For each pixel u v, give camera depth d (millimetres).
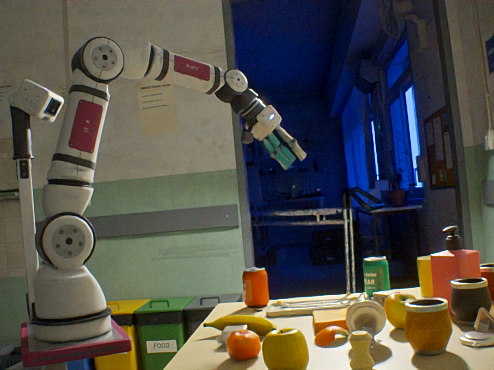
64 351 990
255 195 6452
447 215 3528
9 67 3129
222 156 2972
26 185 1265
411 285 4256
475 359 806
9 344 3089
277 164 11244
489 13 2363
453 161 2901
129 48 1199
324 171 11133
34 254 1262
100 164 3049
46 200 1092
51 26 3104
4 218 3105
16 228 3095
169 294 2987
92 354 1010
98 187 3047
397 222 5627
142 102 3028
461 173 2822
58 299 1051
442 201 3633
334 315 1140
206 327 1233
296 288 6084
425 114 3893
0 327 3098
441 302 888
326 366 865
